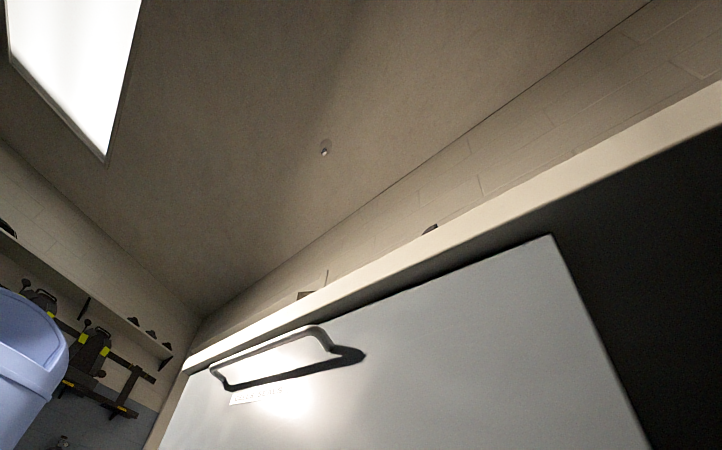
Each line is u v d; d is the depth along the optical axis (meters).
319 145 1.345
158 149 1.584
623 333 0.203
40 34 1.280
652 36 0.748
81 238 2.145
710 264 0.153
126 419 2.264
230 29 1.097
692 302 0.172
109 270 2.291
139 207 1.976
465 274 0.184
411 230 1.104
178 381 2.594
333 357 0.242
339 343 0.246
